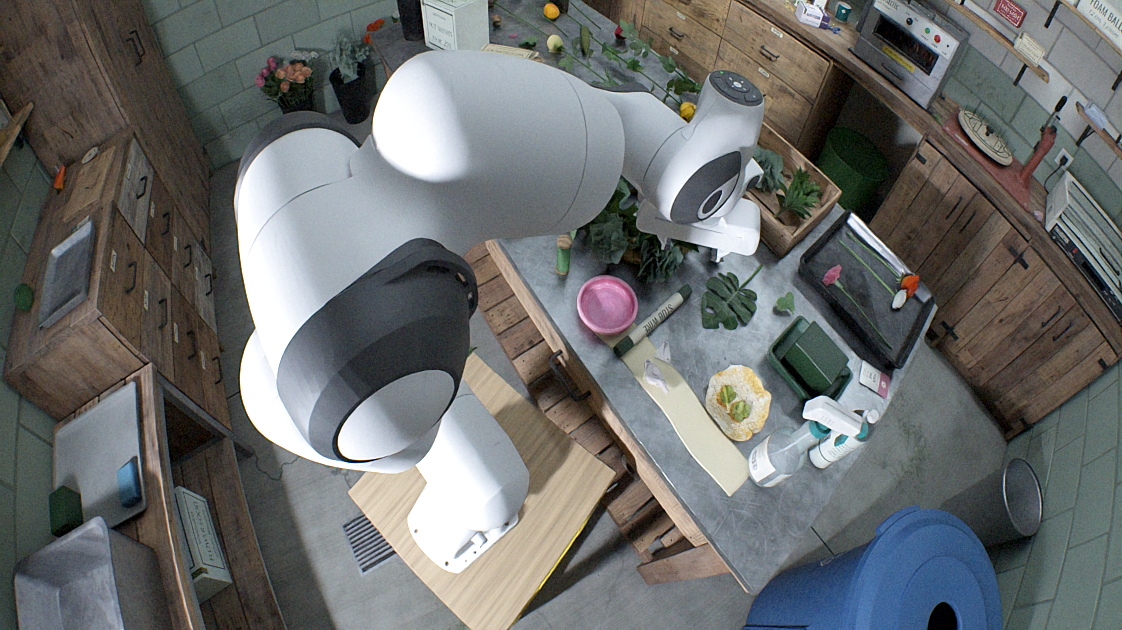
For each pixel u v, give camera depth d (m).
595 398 0.913
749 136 0.485
